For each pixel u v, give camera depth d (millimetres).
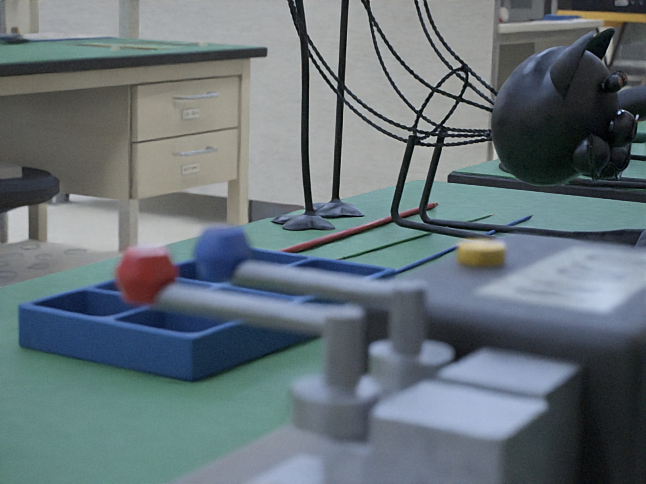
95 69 2994
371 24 1128
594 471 390
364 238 1043
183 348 667
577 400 385
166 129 3299
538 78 976
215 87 3457
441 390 359
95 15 5411
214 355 680
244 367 697
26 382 662
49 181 2988
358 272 842
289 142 5081
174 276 383
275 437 454
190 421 612
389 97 4863
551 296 420
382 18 4831
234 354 695
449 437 332
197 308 376
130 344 683
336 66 4943
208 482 412
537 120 973
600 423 387
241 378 679
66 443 579
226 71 3482
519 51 5212
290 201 5116
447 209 1181
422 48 4776
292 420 357
